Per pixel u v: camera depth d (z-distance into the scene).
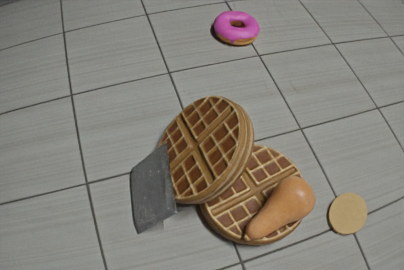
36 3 0.893
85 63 0.774
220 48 0.813
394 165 0.670
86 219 0.589
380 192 0.637
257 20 0.875
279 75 0.779
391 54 0.850
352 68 0.808
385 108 0.748
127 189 0.622
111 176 0.635
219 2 0.909
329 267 0.560
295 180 0.530
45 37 0.820
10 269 0.530
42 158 0.645
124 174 0.639
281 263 0.564
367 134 0.707
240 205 0.576
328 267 0.560
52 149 0.656
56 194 0.609
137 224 0.575
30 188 0.612
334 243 0.583
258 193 0.592
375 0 0.984
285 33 0.855
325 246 0.580
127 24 0.846
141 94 0.733
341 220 0.595
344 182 0.647
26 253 0.548
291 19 0.887
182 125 0.617
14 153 0.647
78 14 0.865
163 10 0.880
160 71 0.768
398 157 0.681
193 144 0.579
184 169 0.562
